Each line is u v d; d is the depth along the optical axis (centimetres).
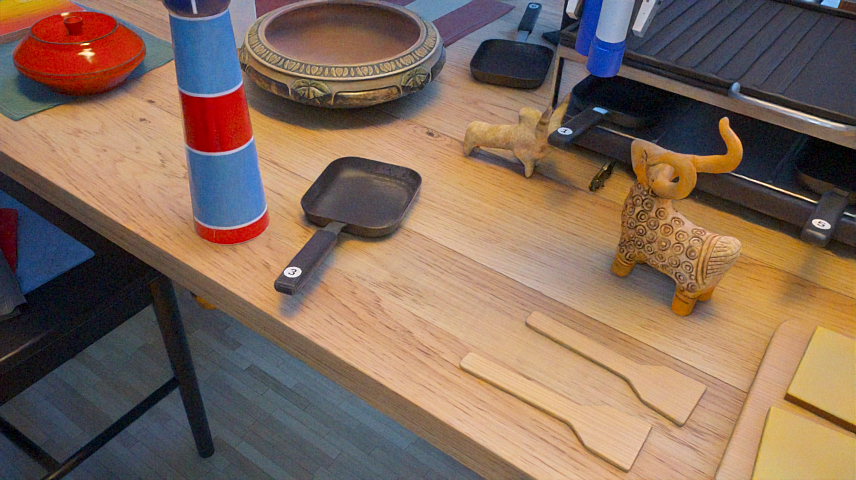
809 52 67.5
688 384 50.9
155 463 130.4
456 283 58.8
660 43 68.1
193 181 58.8
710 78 62.3
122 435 134.7
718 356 53.7
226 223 60.2
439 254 61.5
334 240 58.8
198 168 57.6
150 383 144.2
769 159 67.4
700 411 49.7
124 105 79.1
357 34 90.6
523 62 90.4
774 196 64.1
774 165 66.6
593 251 62.6
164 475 128.6
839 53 68.2
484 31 97.9
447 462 132.5
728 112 74.1
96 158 70.9
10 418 136.9
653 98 75.5
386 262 60.5
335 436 136.0
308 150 73.5
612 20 40.2
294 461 131.6
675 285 59.6
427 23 83.4
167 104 79.6
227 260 60.0
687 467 46.2
